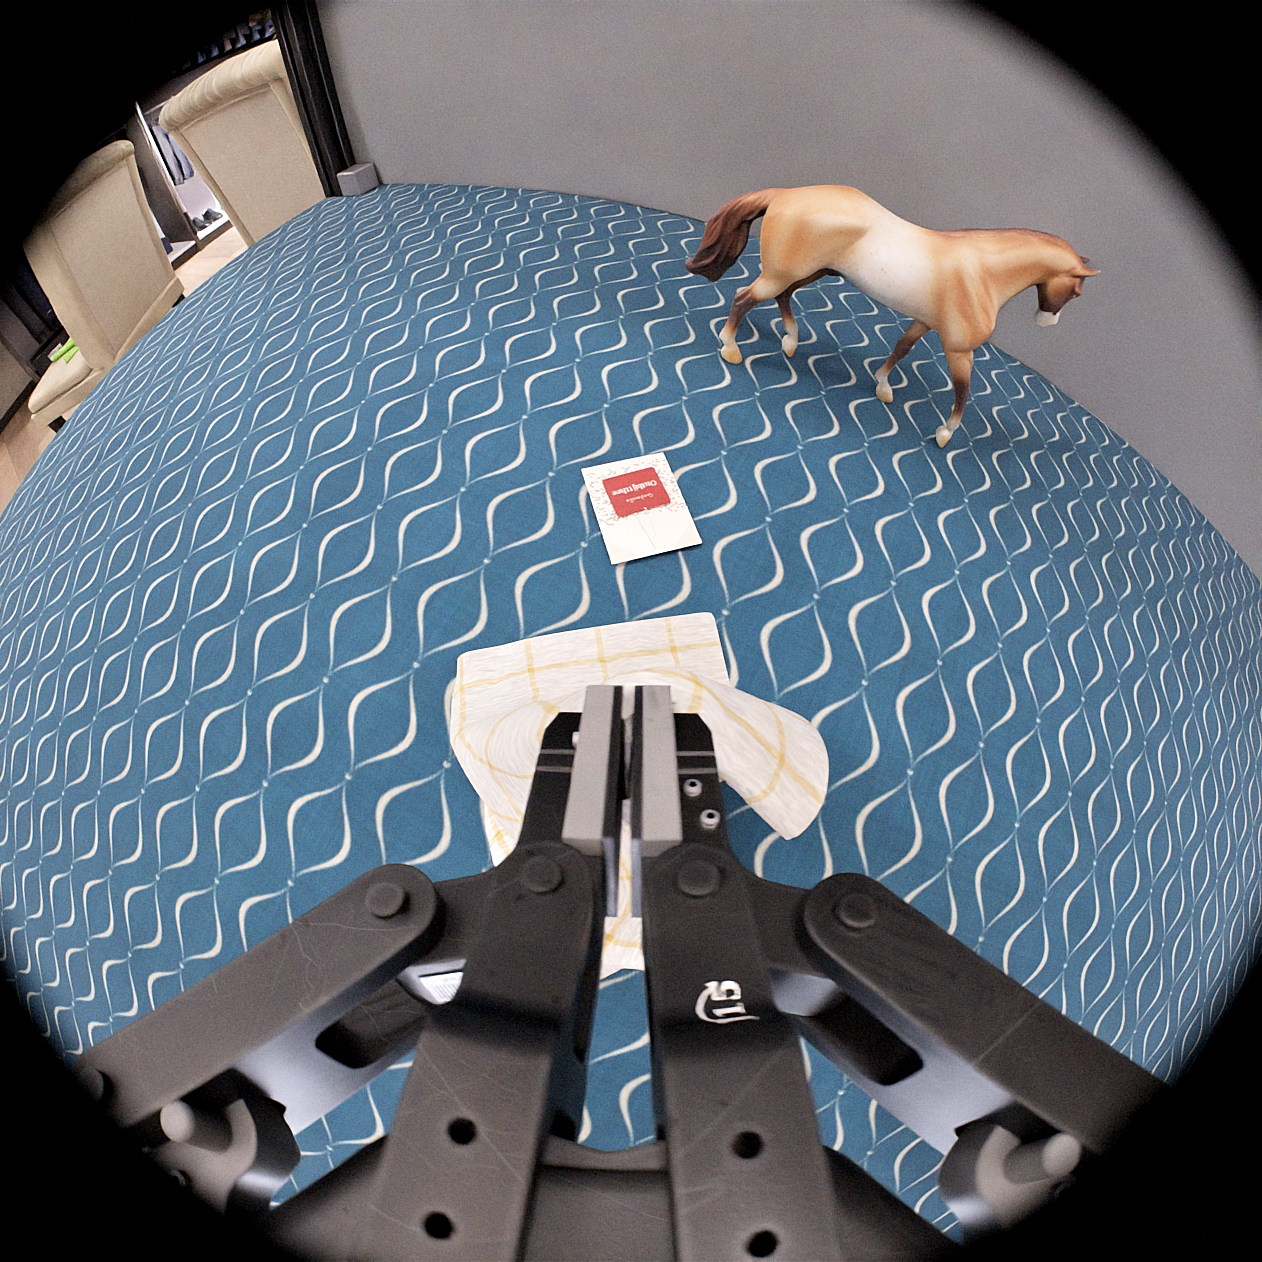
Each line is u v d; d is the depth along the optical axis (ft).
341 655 0.677
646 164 1.110
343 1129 0.400
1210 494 0.867
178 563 0.729
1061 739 0.655
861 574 0.757
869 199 0.554
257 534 0.754
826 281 1.117
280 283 1.117
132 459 0.841
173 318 1.109
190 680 0.646
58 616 0.672
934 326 0.665
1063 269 0.475
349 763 0.618
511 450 0.826
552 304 1.005
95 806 0.539
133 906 0.486
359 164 1.342
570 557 0.748
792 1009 0.166
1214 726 0.658
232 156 1.688
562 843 0.190
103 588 0.703
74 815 0.524
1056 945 0.519
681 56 0.749
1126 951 0.493
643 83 0.858
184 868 0.529
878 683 0.688
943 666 0.701
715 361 0.937
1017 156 0.595
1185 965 0.450
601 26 0.709
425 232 1.193
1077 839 0.587
